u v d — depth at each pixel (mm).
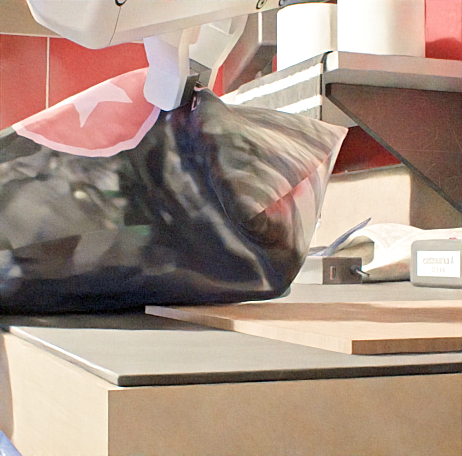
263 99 1329
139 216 467
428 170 1297
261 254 452
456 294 733
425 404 269
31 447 336
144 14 404
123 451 241
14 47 2073
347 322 370
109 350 305
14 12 2074
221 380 253
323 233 1795
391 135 1280
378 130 1274
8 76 2068
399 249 1070
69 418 280
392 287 881
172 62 464
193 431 247
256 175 436
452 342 306
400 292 769
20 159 465
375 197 1622
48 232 449
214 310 444
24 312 491
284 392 255
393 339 300
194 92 485
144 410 243
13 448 625
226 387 250
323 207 1796
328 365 267
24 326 399
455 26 1411
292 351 305
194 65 489
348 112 1267
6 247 443
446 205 1431
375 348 298
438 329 336
